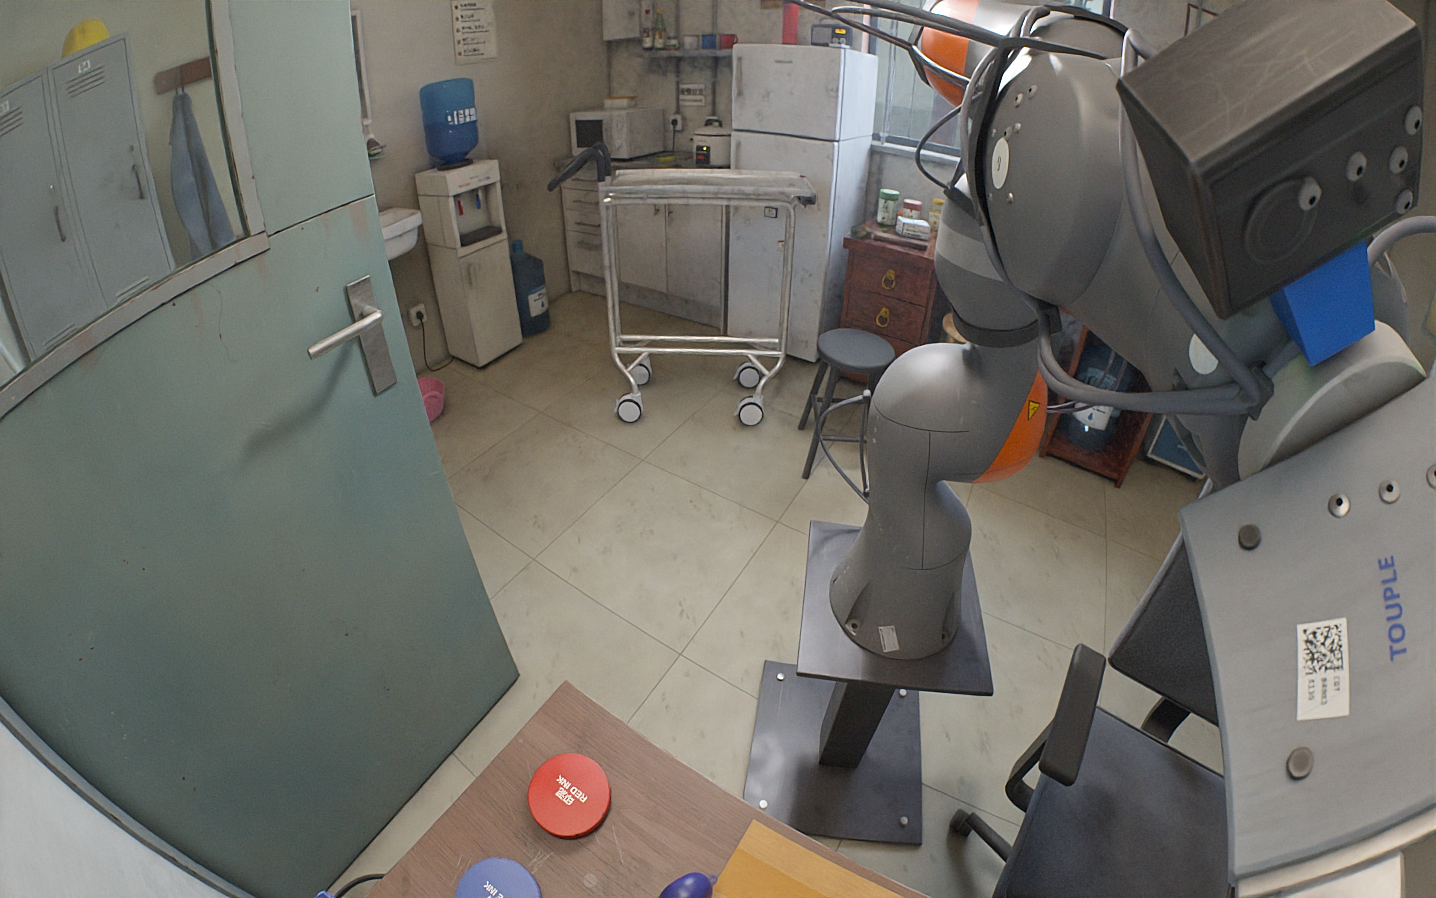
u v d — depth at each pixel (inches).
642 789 20.15
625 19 107.13
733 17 99.55
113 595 17.30
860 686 38.83
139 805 18.01
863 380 98.91
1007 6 12.87
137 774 18.18
